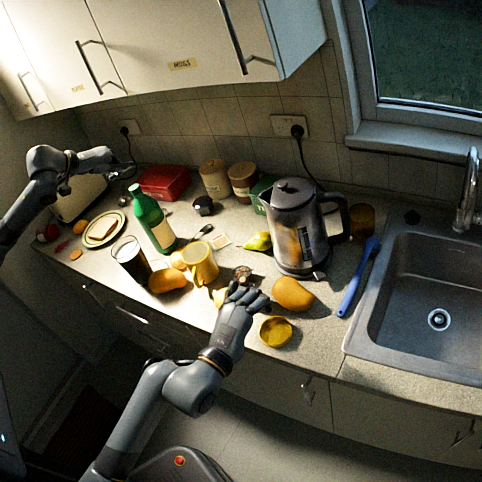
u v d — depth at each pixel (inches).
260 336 31.06
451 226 32.91
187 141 51.22
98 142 64.20
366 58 31.78
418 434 31.12
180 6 21.46
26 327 66.45
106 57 29.07
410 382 24.05
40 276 62.30
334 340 29.34
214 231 44.30
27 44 32.79
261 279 36.79
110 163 31.25
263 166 47.14
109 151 31.34
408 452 39.23
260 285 36.27
